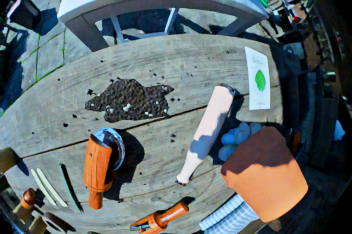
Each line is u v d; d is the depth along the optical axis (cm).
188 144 15.6
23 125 7.7
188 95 14.7
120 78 12.3
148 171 14.6
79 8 5.9
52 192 9.9
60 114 10.4
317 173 23.2
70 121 11.0
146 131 13.9
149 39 12.4
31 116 8.5
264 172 7.9
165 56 13.3
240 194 9.9
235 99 16.9
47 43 52.6
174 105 14.4
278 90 20.8
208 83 15.2
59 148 11.1
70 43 63.4
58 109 10.3
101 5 7.3
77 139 11.5
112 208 13.9
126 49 11.9
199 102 15.2
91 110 11.7
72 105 10.9
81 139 11.7
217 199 19.6
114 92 12.0
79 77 10.7
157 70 13.3
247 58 16.5
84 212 12.4
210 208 19.6
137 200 14.8
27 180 7.5
